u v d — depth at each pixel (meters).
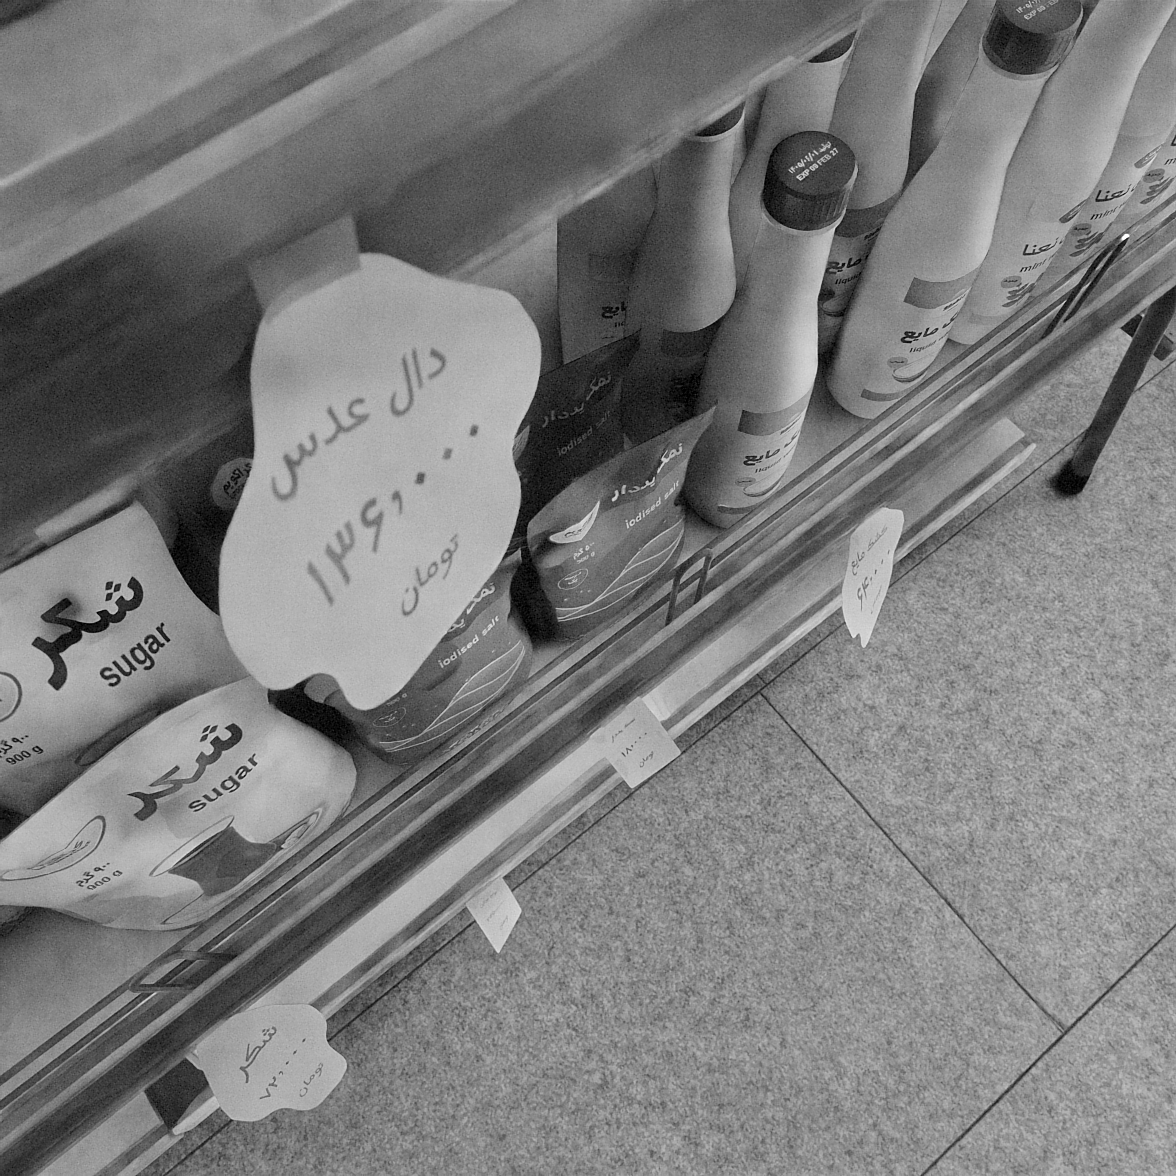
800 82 0.437
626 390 0.594
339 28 0.168
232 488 0.485
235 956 0.548
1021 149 0.538
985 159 0.462
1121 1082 0.923
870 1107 0.917
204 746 0.403
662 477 0.493
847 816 1.011
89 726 0.450
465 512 0.213
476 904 0.894
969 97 0.445
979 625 1.083
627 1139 0.910
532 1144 0.910
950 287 0.528
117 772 0.371
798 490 0.633
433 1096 0.925
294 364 0.170
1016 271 0.596
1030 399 1.185
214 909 0.518
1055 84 0.510
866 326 0.577
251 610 0.181
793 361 0.470
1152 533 1.120
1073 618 1.085
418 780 0.569
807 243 0.403
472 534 0.217
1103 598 1.093
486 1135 0.913
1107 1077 0.924
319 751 0.490
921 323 0.553
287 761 0.462
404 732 0.510
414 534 0.203
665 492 0.502
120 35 0.163
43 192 0.157
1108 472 1.148
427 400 0.192
